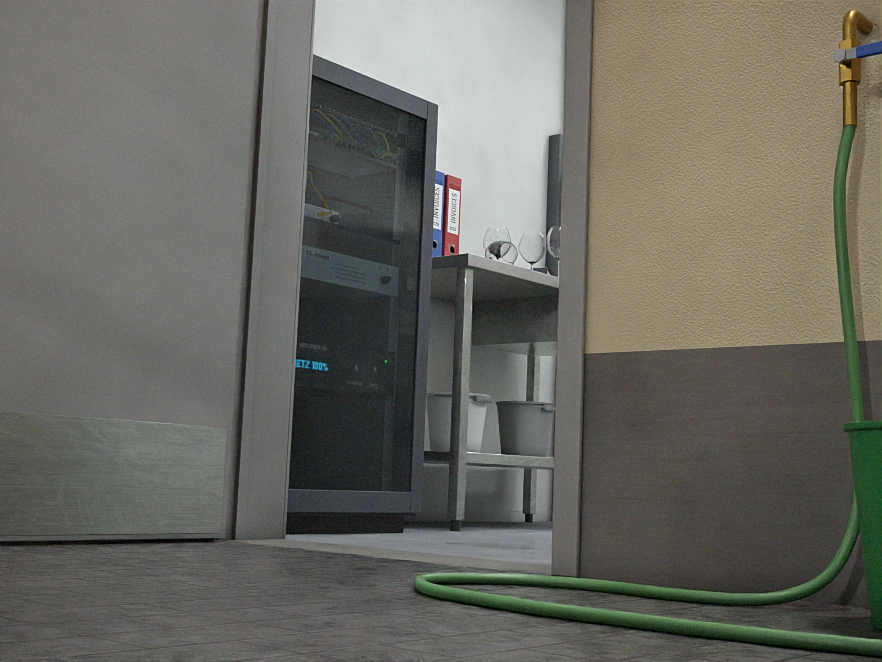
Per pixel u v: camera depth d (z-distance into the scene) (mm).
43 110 2374
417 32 4438
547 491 4921
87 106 2453
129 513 2477
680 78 2055
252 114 2869
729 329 1933
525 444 4227
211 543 2588
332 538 2981
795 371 1849
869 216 1802
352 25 4169
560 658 1109
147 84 2572
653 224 2054
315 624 1284
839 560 1660
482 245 4673
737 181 1957
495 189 4758
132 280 2515
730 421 1912
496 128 4785
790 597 1651
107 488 2440
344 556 2353
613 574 2020
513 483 4745
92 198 2451
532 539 3346
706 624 1301
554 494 2106
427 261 3496
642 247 2063
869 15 1842
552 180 5023
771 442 1861
